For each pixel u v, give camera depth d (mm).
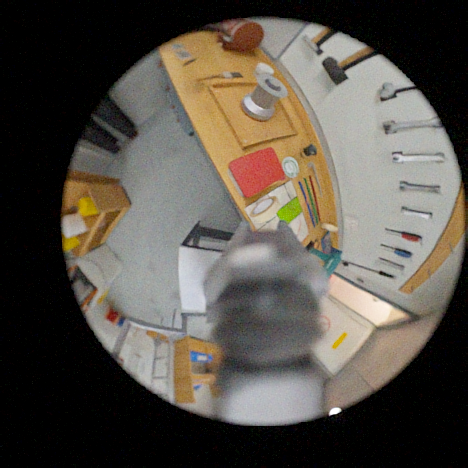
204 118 218
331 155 424
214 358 1065
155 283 817
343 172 414
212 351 1129
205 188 1009
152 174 669
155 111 419
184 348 808
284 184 419
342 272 883
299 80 211
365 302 968
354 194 426
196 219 1025
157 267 833
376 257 438
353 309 1002
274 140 358
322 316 1180
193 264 469
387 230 322
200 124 220
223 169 300
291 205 459
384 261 383
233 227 1256
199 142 777
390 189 241
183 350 763
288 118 343
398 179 190
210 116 225
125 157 413
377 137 181
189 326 1112
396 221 261
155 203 753
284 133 364
